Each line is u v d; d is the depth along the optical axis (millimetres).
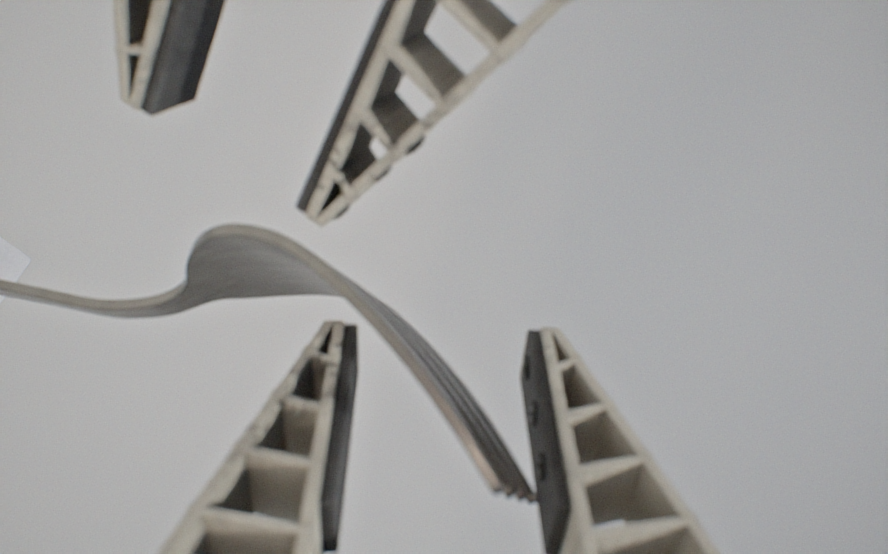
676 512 87
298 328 364
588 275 366
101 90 355
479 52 358
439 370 104
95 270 360
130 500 367
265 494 94
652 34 360
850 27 362
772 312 370
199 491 368
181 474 367
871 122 365
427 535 372
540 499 97
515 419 370
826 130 365
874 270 370
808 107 364
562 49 359
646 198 365
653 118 362
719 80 362
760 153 365
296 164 359
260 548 84
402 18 86
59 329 361
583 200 364
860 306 371
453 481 371
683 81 362
